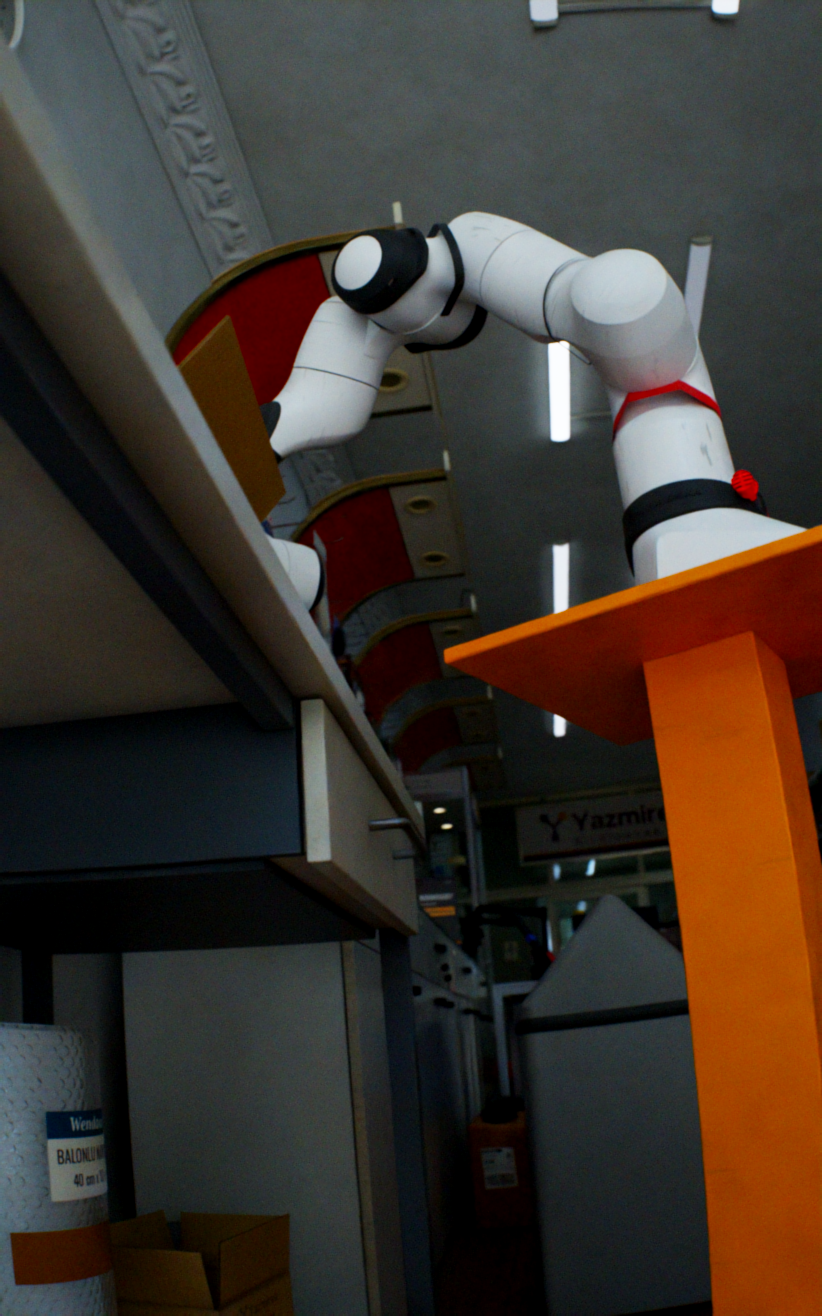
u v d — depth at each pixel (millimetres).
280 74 2490
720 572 701
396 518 3745
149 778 827
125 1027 1632
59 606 650
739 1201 672
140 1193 1523
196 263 2865
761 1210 660
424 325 1166
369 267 1083
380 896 1013
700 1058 728
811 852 787
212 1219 1113
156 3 2168
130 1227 1031
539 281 1002
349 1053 1587
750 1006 717
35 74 1695
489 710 5807
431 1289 1129
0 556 580
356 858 902
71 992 1572
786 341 3751
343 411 1205
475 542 5212
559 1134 1731
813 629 811
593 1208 1672
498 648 801
